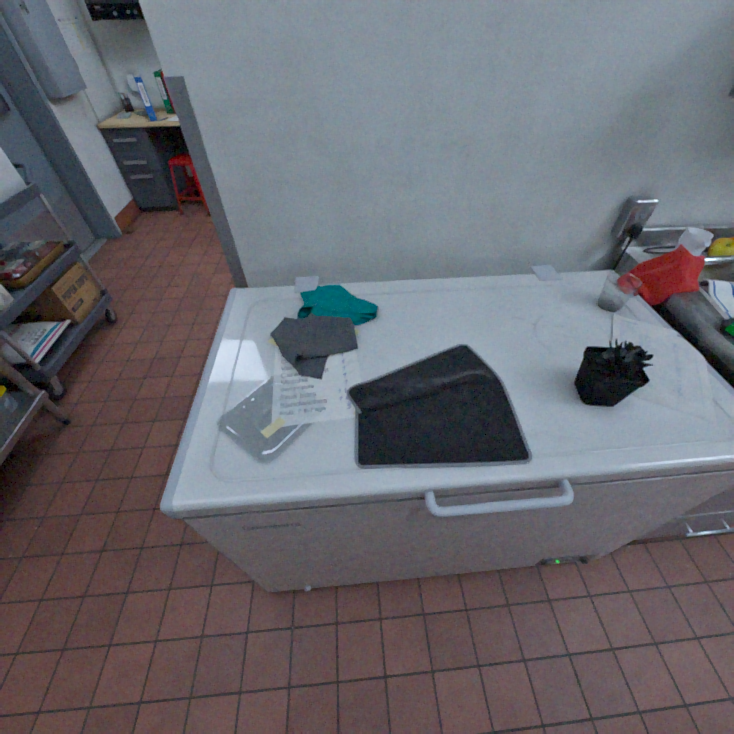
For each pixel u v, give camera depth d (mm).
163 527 1392
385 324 927
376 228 1034
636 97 841
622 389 685
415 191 964
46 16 2260
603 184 993
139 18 2600
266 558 873
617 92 830
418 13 702
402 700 1047
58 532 1377
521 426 708
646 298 1006
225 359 840
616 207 1047
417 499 672
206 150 849
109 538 1363
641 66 796
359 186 942
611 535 1004
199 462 655
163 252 2884
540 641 1143
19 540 1356
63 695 1051
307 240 1043
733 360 814
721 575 1269
